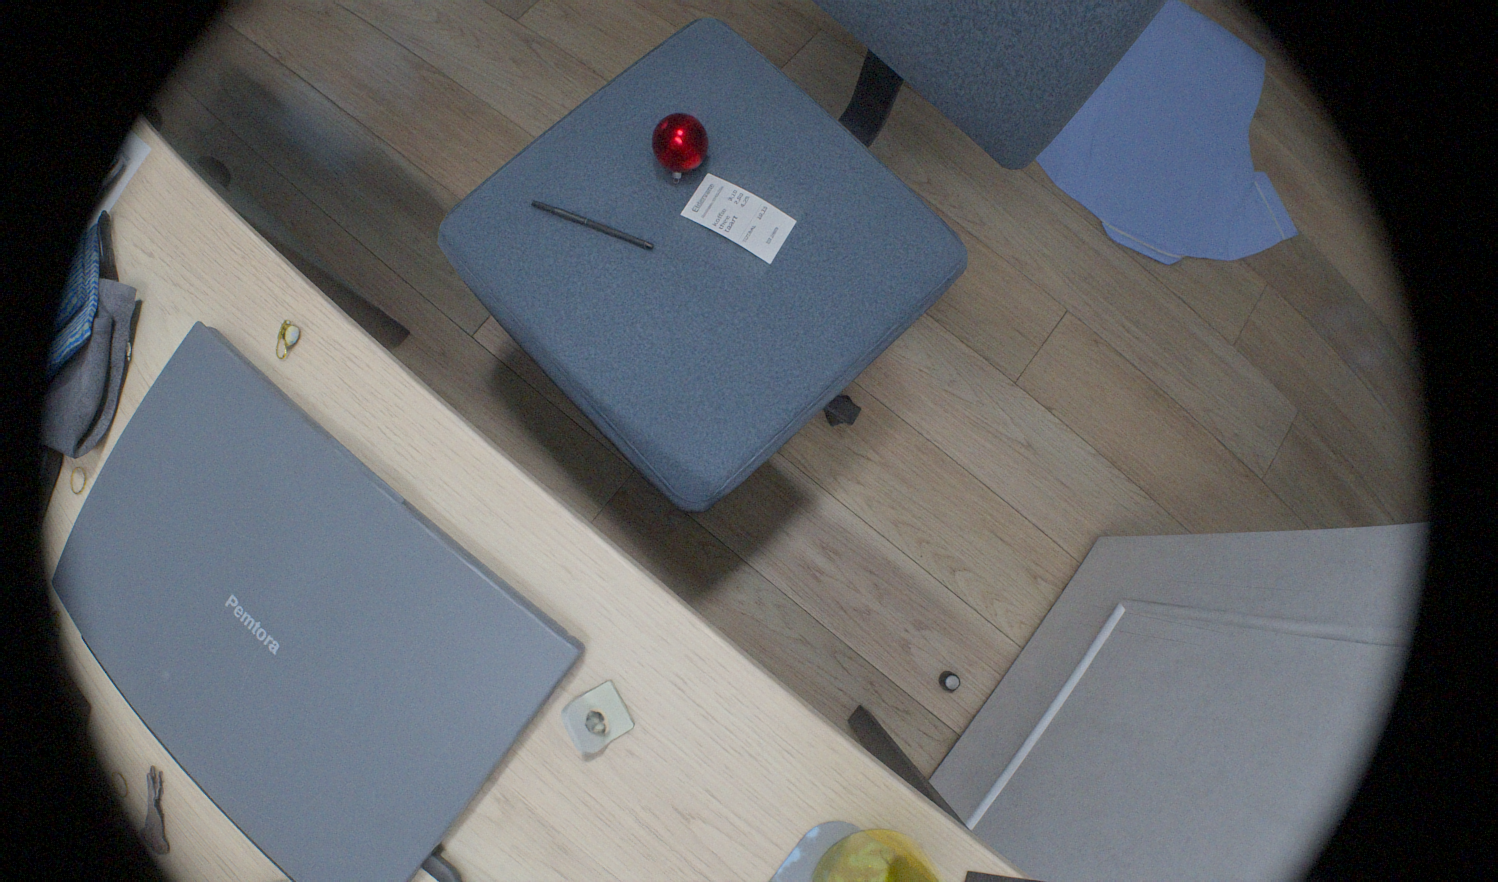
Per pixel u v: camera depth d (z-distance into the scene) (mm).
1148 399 1119
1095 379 1121
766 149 645
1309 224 1171
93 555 317
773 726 334
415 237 1137
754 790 330
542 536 344
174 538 320
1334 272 1159
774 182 641
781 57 1188
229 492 323
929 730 1048
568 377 628
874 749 865
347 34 1192
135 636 313
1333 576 556
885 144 1169
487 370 1109
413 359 1110
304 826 303
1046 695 902
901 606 1071
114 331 336
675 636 339
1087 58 403
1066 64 417
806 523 1086
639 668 336
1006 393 1116
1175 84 1196
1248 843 455
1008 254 1147
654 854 325
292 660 313
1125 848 580
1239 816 484
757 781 330
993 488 1096
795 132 649
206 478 324
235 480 324
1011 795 810
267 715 310
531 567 342
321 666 313
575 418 1102
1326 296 1152
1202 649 675
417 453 348
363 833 304
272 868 319
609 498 1086
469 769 309
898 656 1062
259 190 1148
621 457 1095
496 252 633
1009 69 453
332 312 357
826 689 1054
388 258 1132
